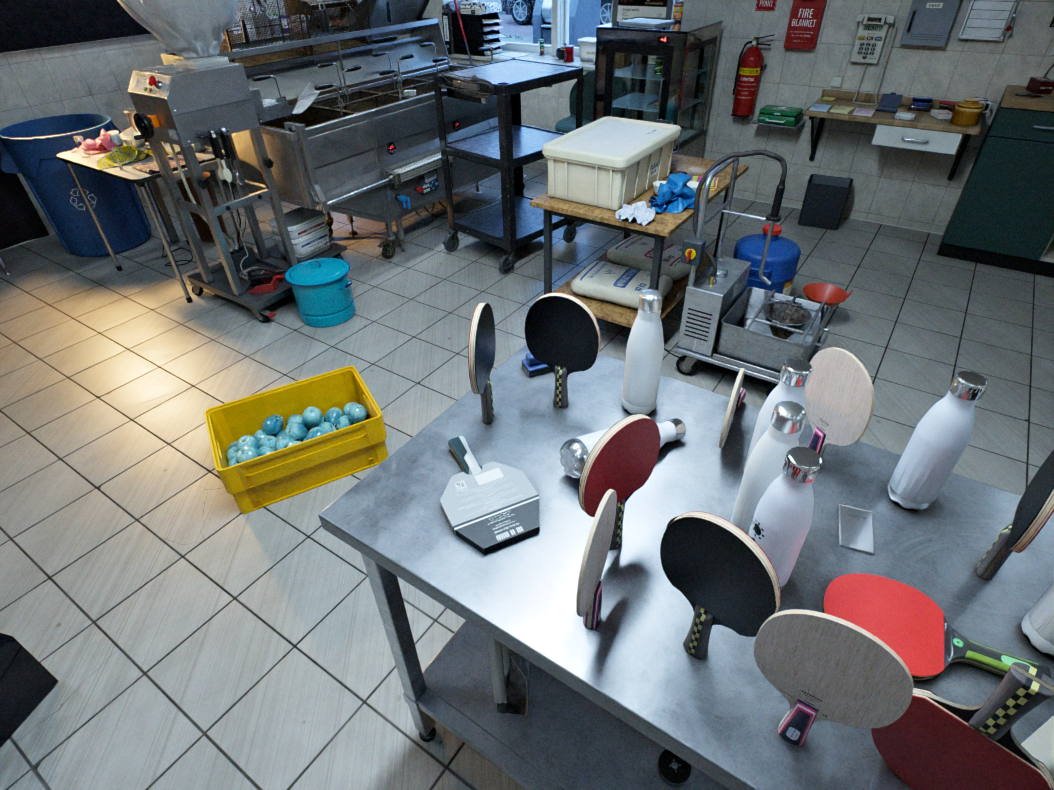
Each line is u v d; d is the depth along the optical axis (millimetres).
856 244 3965
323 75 3842
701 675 792
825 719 678
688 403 1246
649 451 881
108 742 1595
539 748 1338
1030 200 3366
